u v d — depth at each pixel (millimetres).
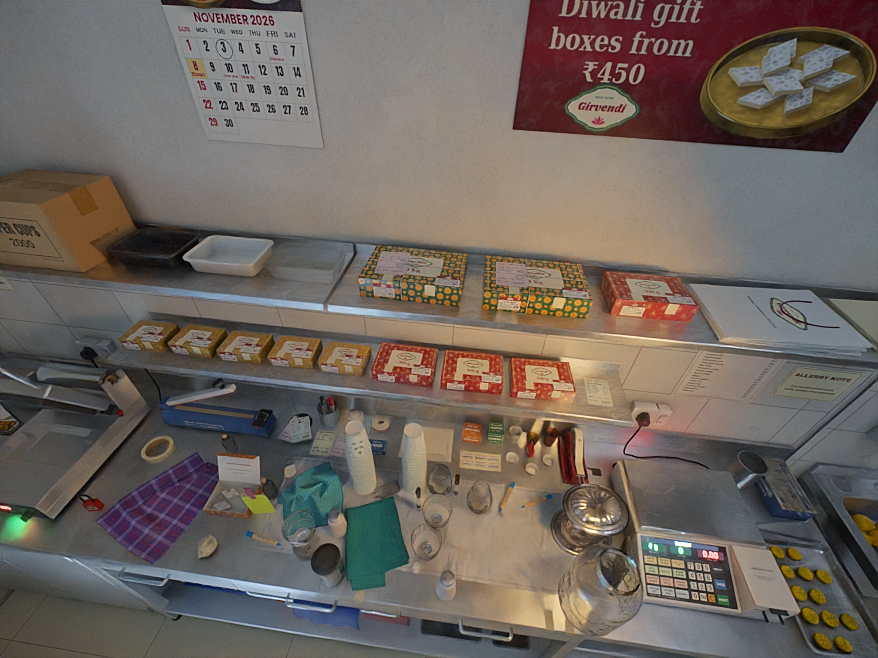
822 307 937
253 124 914
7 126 995
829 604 1114
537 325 881
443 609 1072
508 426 1520
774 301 958
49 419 1380
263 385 1541
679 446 1472
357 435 1110
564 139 859
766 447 1416
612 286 932
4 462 1248
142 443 1431
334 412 1477
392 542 1193
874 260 949
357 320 1274
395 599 1085
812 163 831
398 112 864
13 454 1288
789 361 1170
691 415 1375
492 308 914
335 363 1187
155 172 1027
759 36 707
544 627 1049
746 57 728
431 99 839
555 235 1006
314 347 1238
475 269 1061
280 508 1266
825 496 1411
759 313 920
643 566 1109
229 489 1299
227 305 1301
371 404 1535
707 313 927
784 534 1252
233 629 1715
